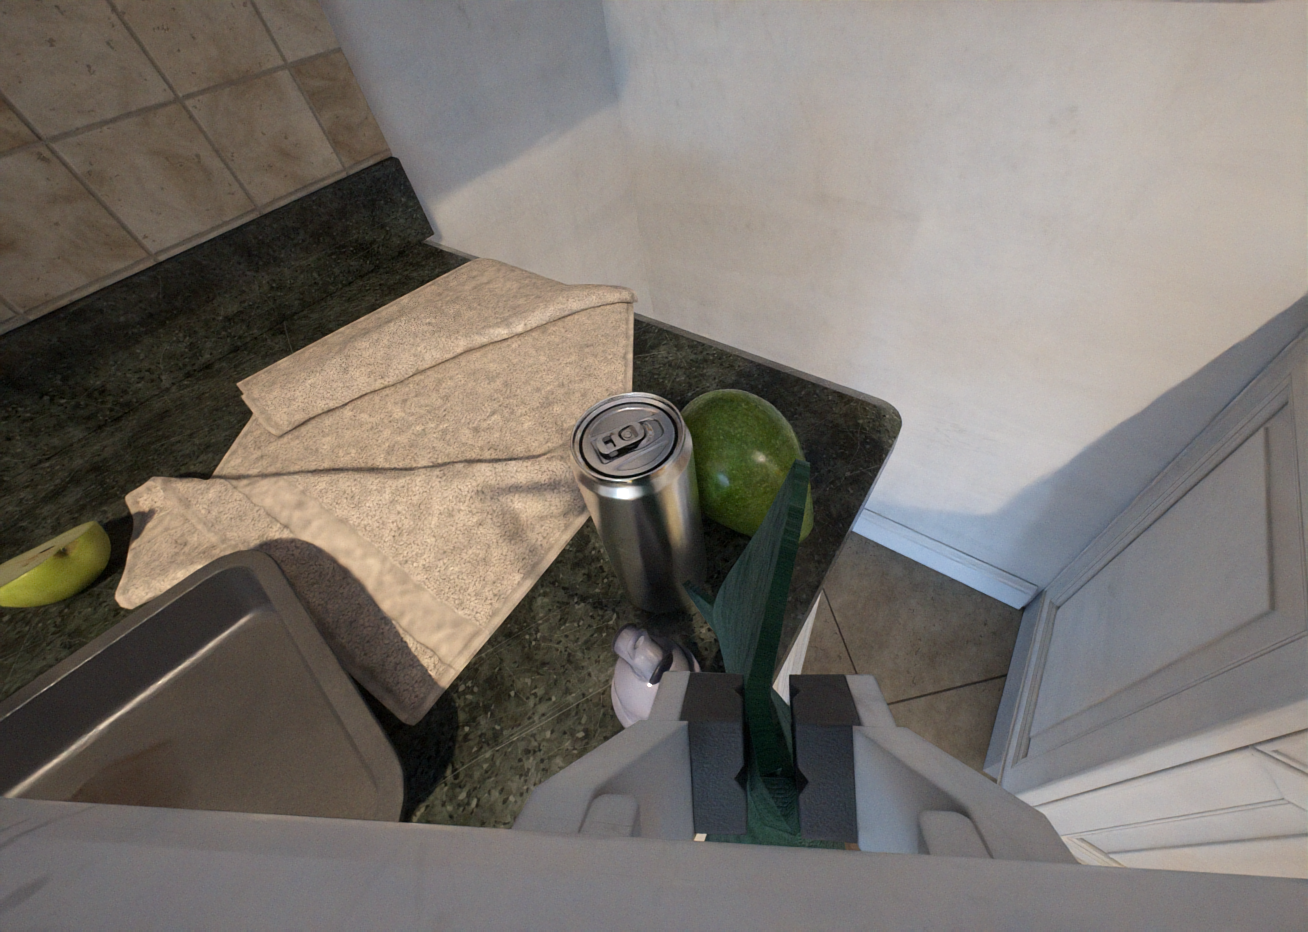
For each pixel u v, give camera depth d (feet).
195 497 1.313
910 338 2.926
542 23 2.429
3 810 0.183
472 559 1.179
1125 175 1.945
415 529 1.227
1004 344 2.639
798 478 0.436
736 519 0.994
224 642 1.101
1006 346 2.640
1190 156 1.814
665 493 0.757
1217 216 1.876
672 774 0.247
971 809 0.189
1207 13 1.589
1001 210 2.252
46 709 0.944
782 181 2.739
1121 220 2.040
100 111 1.418
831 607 4.019
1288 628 1.456
